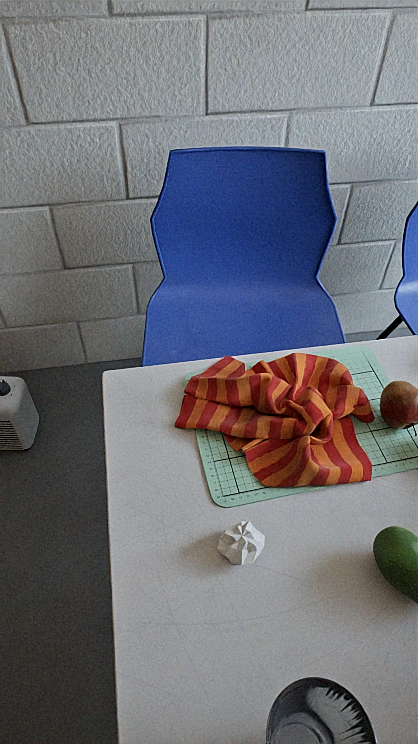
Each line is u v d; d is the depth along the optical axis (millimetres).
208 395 712
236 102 1170
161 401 731
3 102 1089
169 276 1248
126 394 738
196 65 1098
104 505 1404
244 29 1062
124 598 556
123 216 1339
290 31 1079
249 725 483
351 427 690
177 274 1252
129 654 520
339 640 533
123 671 511
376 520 620
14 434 1414
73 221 1326
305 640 532
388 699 499
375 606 555
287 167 1112
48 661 1156
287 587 566
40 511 1389
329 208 1156
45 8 978
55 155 1191
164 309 1240
